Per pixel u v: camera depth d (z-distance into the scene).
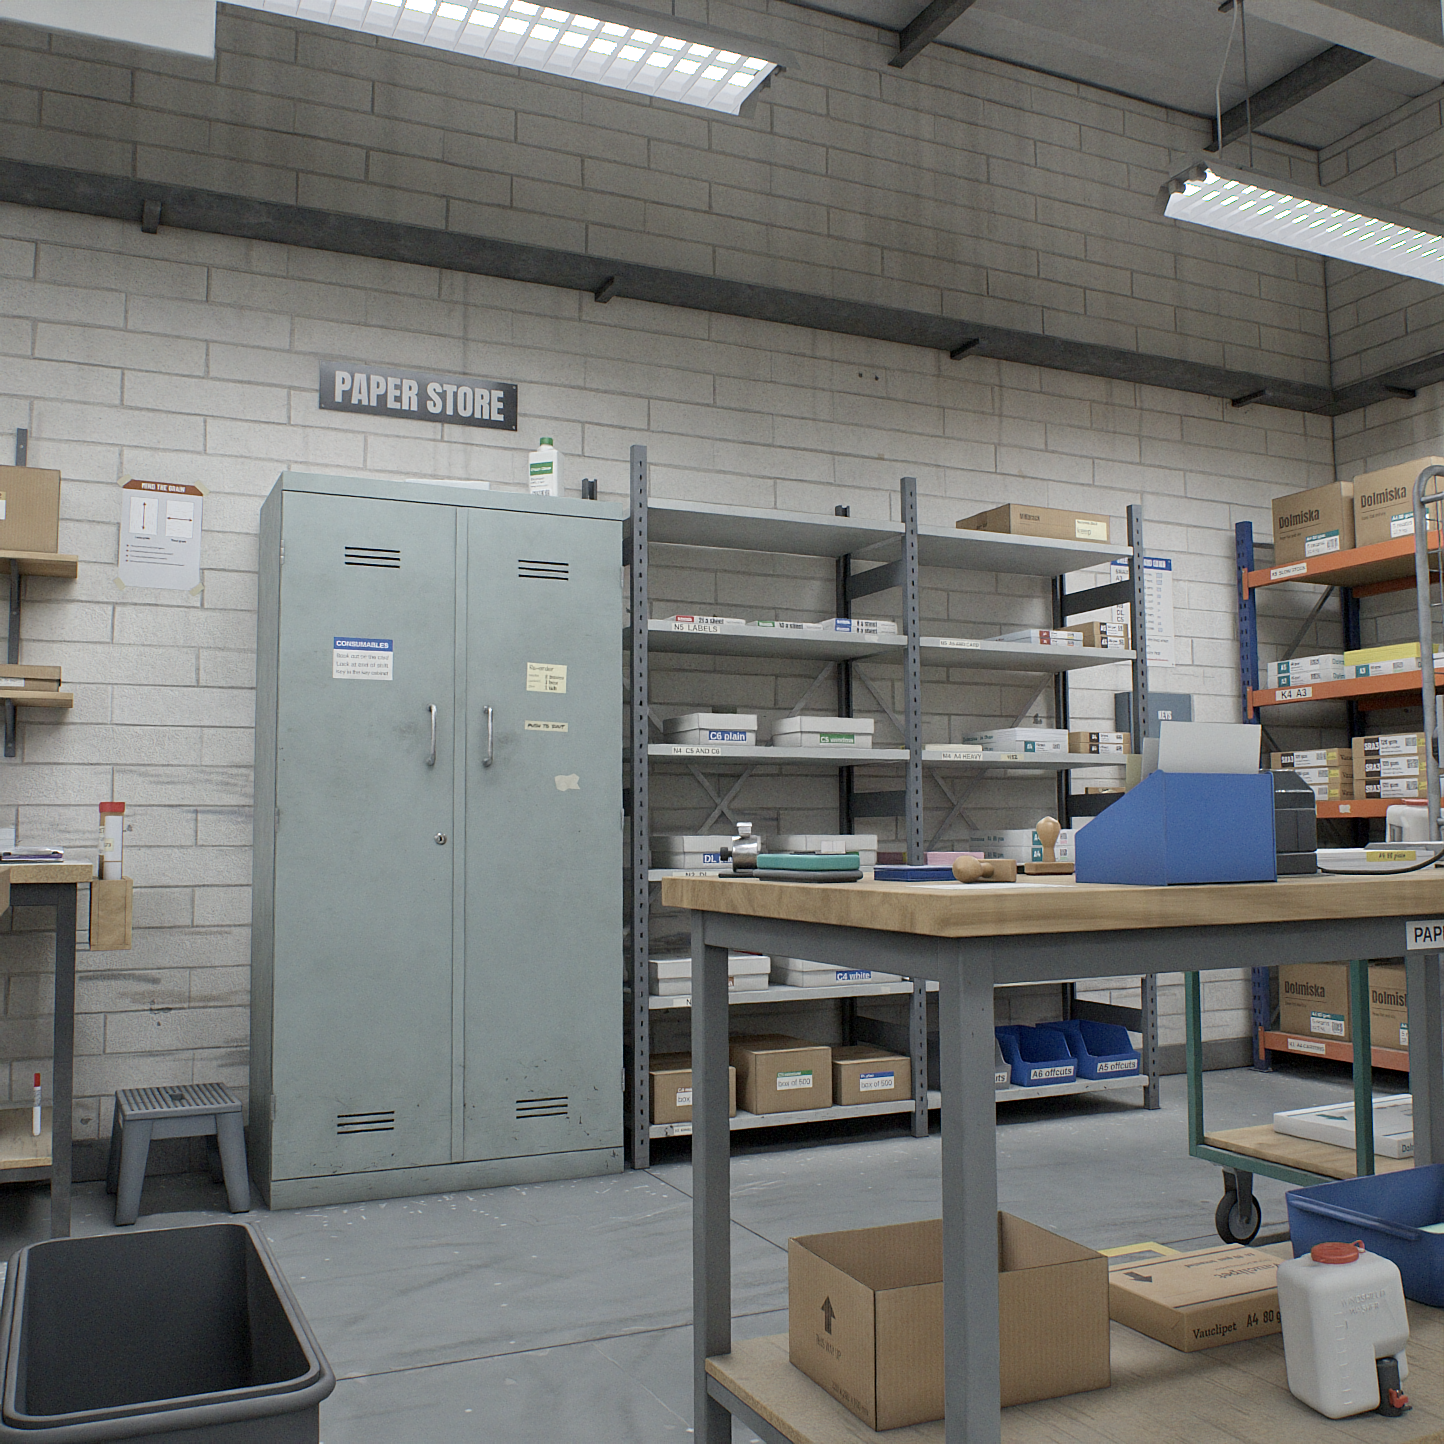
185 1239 1.241
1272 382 5.473
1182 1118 4.418
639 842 3.889
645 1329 2.567
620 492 4.458
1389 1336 1.616
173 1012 3.786
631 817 3.907
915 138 5.055
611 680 3.870
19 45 3.806
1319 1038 5.071
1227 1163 2.984
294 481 3.551
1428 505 4.733
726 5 4.764
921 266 5.018
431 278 4.252
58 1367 1.189
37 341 3.771
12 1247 3.068
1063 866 1.853
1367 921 1.578
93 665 3.770
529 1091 3.682
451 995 3.617
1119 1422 1.614
